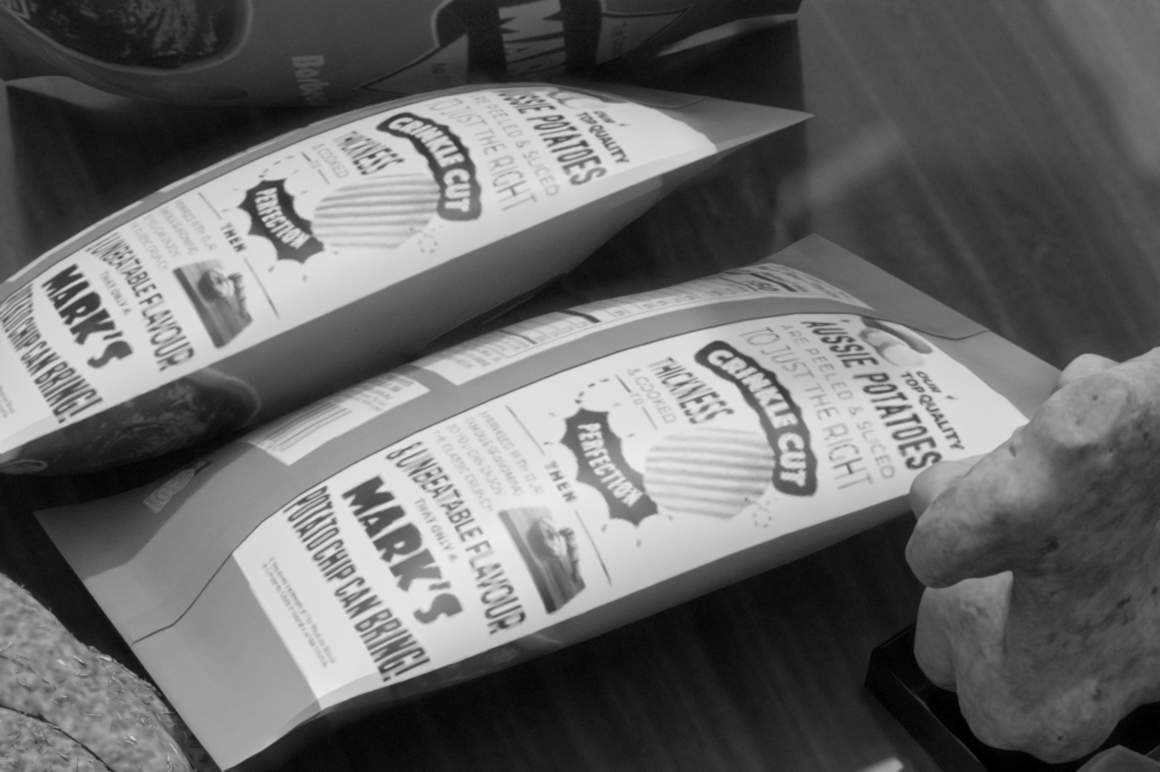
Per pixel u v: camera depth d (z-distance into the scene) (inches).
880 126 27.34
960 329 24.79
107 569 23.56
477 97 24.49
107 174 27.64
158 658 22.39
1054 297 26.23
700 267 26.65
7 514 25.78
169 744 21.45
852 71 27.69
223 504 23.07
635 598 22.27
